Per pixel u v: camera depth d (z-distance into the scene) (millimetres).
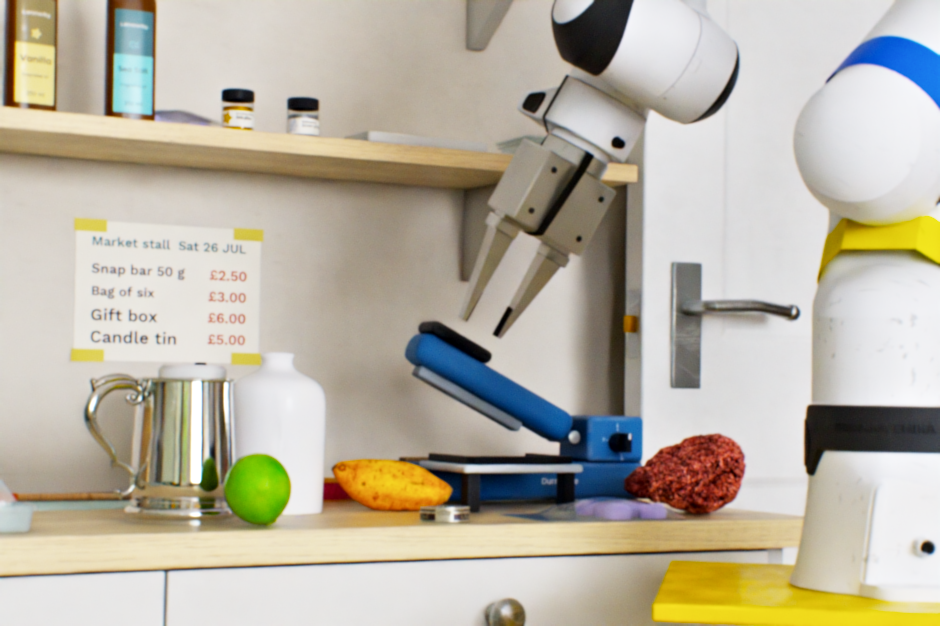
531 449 2180
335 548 1489
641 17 1557
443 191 2133
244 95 1838
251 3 2023
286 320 2031
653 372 2088
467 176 2012
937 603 1284
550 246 1730
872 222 1363
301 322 2040
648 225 2091
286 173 2012
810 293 2204
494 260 1699
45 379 1899
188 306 1973
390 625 1524
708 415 2124
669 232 2105
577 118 1676
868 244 1385
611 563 1632
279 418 1645
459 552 1544
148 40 1809
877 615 1220
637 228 2101
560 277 2207
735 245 2158
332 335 2058
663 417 2093
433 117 2129
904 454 1333
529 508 1797
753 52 2174
